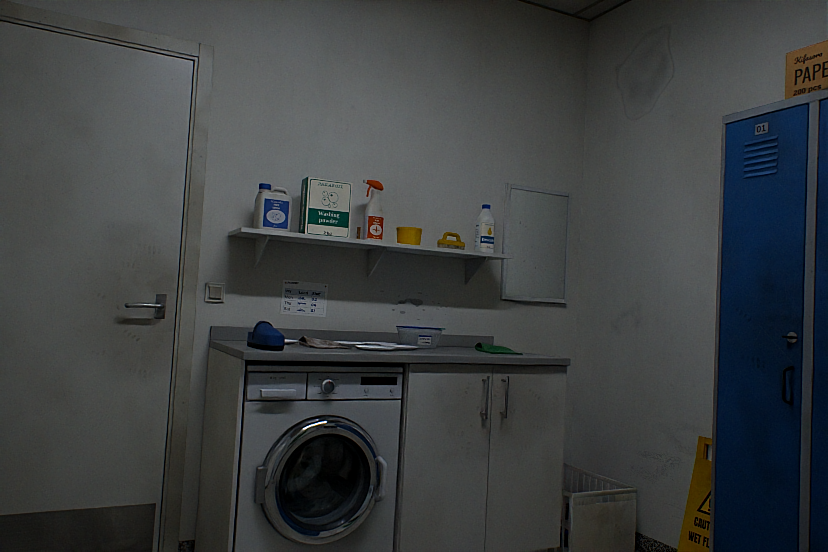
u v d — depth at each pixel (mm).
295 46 3104
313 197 2938
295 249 3083
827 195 2057
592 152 3774
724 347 2334
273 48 3059
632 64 3550
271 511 2378
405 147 3341
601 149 3711
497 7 3600
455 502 2722
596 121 3764
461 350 3131
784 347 2142
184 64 2888
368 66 3263
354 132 3223
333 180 2978
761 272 2231
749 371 2244
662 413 3209
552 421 2944
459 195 3472
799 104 2159
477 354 2890
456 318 3448
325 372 2525
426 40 3407
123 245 2766
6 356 2577
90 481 2694
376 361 2561
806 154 2125
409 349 2870
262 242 2888
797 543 2064
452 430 2723
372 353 2590
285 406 2451
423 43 3399
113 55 2766
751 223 2277
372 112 3267
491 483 2799
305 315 3093
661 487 3184
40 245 2635
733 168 2354
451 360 2704
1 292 2575
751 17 2939
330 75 3176
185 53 2878
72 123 2694
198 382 2882
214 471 2612
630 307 3437
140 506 2772
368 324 3233
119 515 2736
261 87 3030
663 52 3367
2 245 2580
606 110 3699
